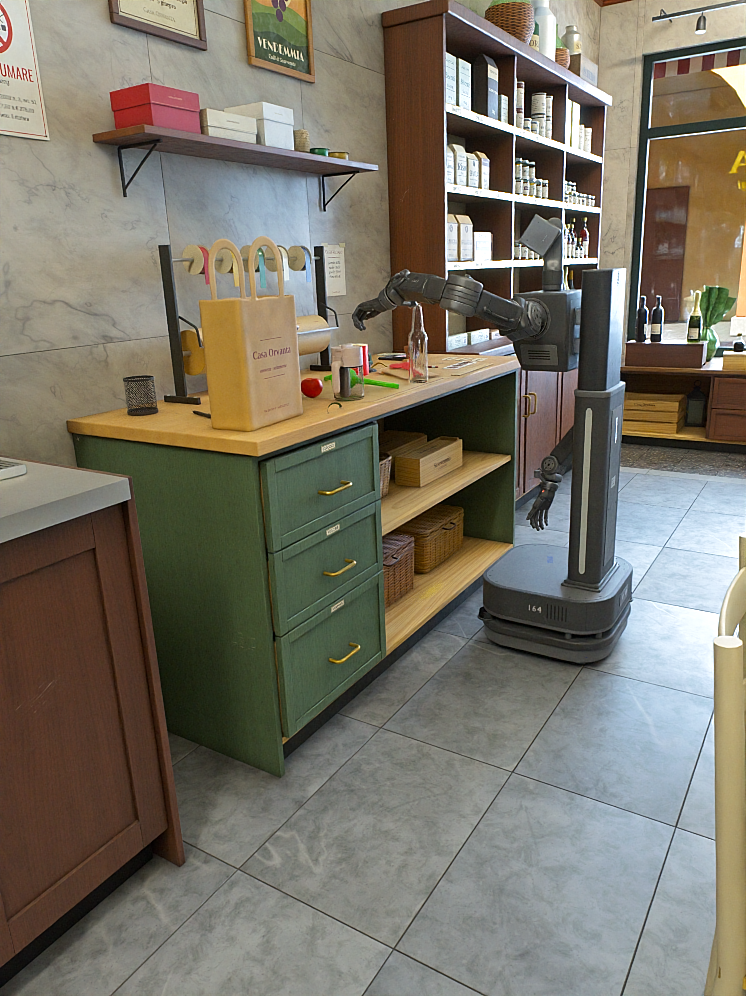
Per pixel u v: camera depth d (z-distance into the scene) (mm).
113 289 2058
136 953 1439
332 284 2903
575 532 2342
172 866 1648
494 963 1389
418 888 1564
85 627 1375
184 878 1614
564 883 1562
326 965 1399
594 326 2153
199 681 1993
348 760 1983
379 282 3197
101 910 1540
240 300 1652
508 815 1761
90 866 1446
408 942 1439
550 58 3928
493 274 3775
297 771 1945
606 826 1714
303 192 2694
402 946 1431
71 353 1971
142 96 1866
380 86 3020
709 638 2540
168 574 1940
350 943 1443
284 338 1816
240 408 1727
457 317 3836
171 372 2272
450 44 3231
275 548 1751
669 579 3018
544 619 2358
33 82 1787
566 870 1595
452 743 2035
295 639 1866
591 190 4813
